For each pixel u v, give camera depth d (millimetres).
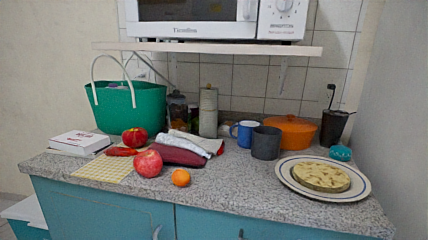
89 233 751
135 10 632
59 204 731
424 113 497
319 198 534
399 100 604
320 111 987
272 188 600
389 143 630
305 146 828
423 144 487
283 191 589
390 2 736
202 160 712
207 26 604
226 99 1066
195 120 946
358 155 846
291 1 529
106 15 1055
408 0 644
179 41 925
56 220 775
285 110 1021
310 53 544
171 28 628
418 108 519
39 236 1226
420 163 489
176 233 664
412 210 497
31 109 1389
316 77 941
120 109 846
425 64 520
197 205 567
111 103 843
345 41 868
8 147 1576
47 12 1120
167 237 667
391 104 645
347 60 891
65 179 650
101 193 664
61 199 718
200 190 583
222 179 634
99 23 1078
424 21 558
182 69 1062
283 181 599
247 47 572
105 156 741
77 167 675
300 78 957
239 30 589
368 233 485
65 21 1115
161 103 885
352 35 855
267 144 720
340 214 508
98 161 708
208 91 795
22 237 1264
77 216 731
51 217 776
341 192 577
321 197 539
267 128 791
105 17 1060
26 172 684
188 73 1063
